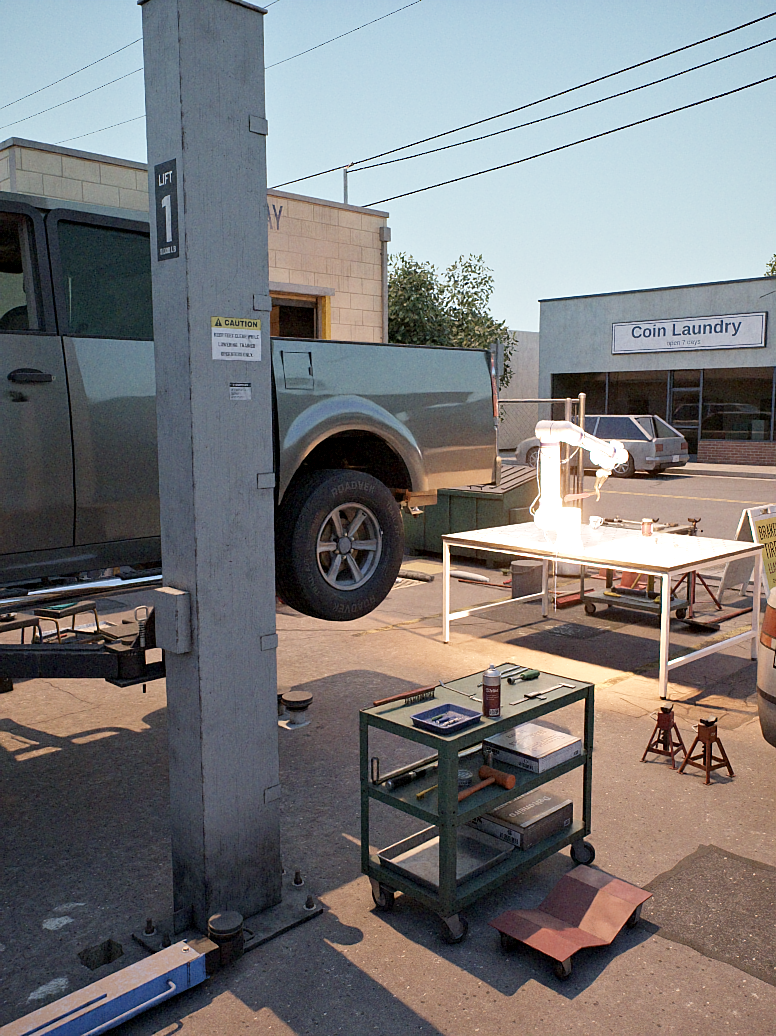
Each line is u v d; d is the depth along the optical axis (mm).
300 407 4220
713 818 4064
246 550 3117
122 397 3593
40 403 3362
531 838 3455
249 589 3140
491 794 3216
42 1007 2609
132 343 3640
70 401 3444
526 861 3356
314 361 4293
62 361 3428
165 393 3023
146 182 9744
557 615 7937
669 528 7548
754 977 2946
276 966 3010
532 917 3130
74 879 3568
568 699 3457
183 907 3243
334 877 3571
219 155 2912
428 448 4837
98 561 3623
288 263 11151
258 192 3028
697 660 6541
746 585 8686
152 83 2911
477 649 6854
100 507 3560
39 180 8948
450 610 8145
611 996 2853
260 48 2986
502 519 9973
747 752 4826
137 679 3132
